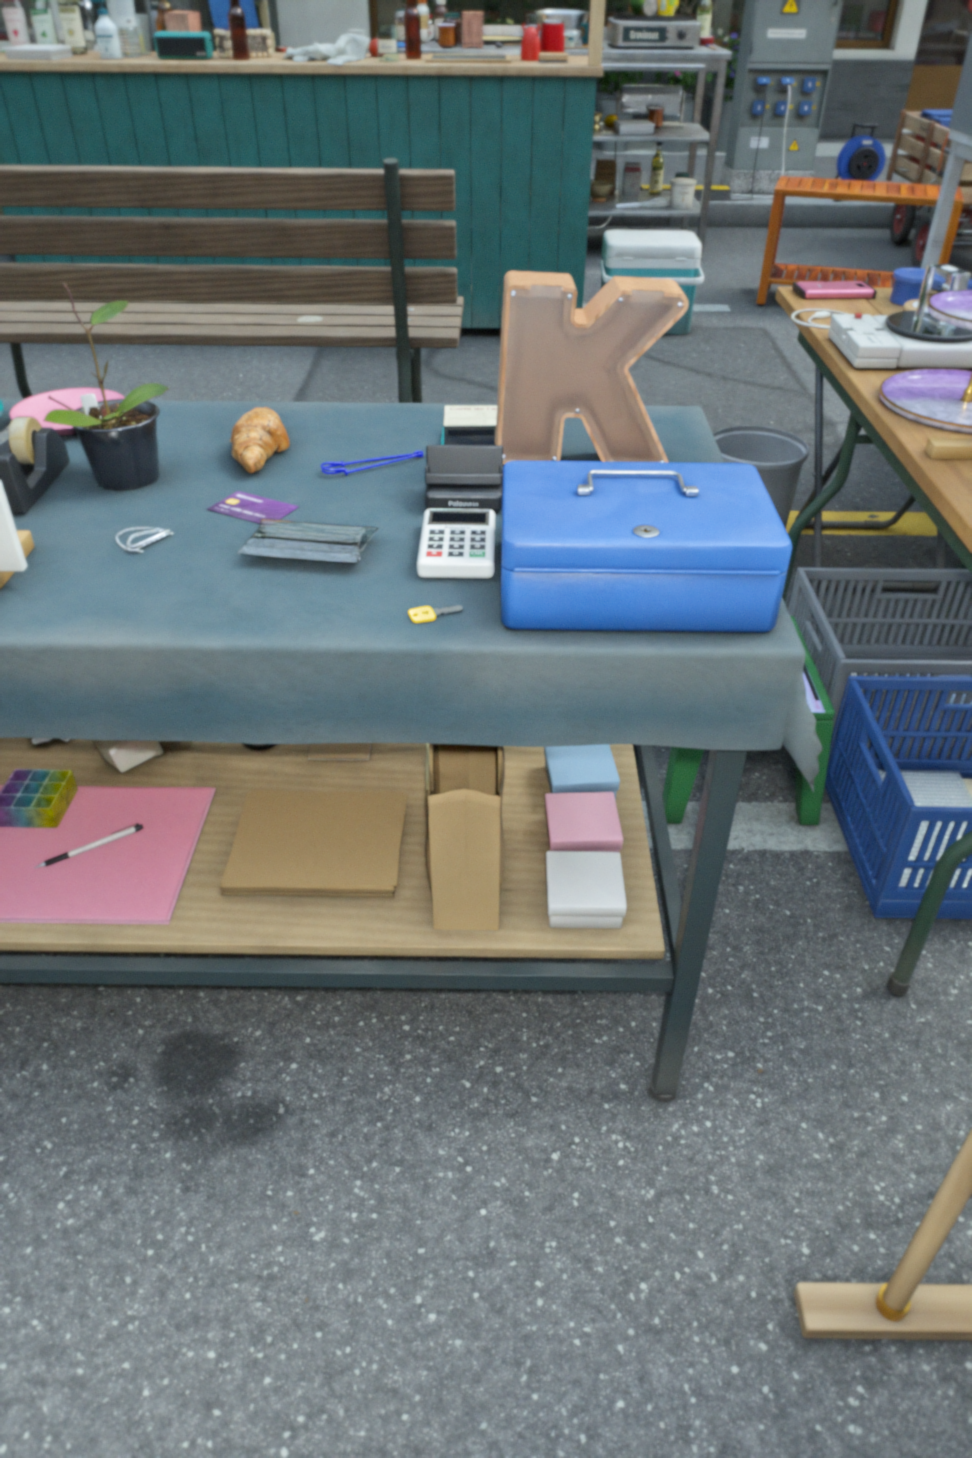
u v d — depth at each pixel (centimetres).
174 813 140.7
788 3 531.8
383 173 228.4
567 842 131.5
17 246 241.9
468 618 93.1
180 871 131.8
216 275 246.8
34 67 349.2
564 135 361.2
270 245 241.0
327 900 128.4
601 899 123.3
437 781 132.6
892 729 181.8
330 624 92.2
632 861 134.3
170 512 110.2
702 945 117.0
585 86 352.0
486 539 101.2
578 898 123.4
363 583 98.2
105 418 108.5
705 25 487.9
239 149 365.0
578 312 112.9
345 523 108.5
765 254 431.0
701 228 500.2
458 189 372.1
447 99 354.8
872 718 165.7
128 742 145.4
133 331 260.5
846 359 160.3
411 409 135.5
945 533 129.1
